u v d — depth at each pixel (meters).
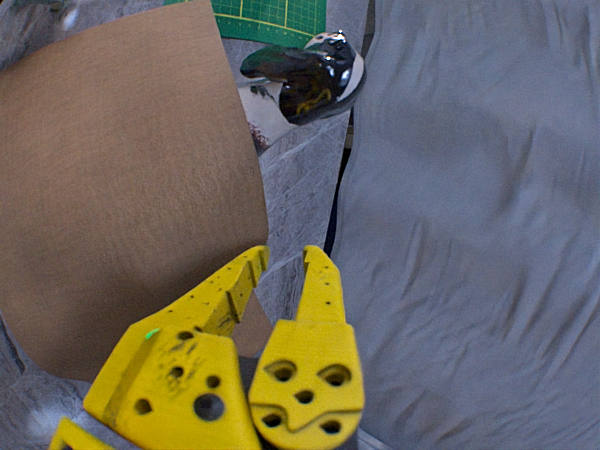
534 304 0.191
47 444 0.094
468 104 0.214
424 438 0.278
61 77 0.076
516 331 0.208
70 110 0.082
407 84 0.257
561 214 0.169
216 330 0.078
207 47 0.108
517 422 0.177
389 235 0.308
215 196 0.113
